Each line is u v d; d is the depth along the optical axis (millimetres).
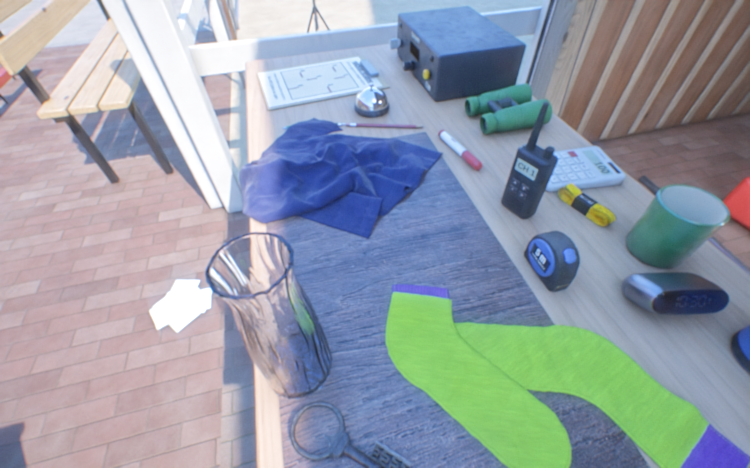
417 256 531
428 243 548
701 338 436
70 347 1232
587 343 432
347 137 752
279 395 399
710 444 358
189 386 1134
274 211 585
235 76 2699
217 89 2557
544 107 470
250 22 3550
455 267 516
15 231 1622
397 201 611
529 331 443
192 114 1298
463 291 488
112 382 1147
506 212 593
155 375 1160
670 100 1929
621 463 349
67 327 1285
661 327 447
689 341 434
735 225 1557
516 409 382
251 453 1004
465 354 423
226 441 1025
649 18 1529
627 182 638
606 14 1463
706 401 387
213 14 2723
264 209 595
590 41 1527
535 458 352
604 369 411
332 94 882
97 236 1590
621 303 471
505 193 583
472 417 378
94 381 1150
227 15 2845
